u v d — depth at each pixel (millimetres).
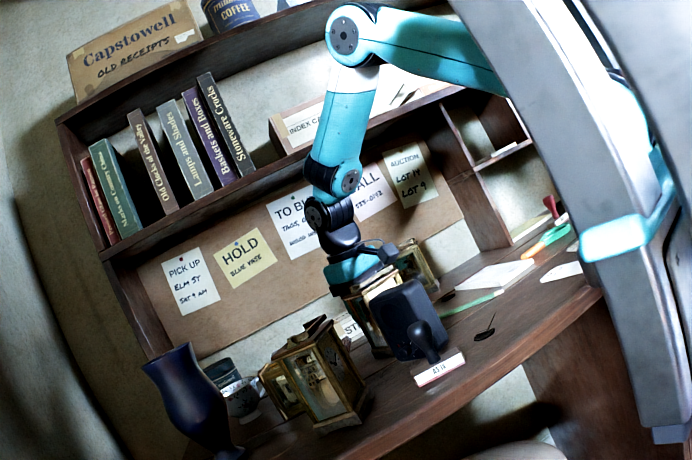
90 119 847
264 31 938
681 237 162
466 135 1203
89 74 812
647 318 152
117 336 938
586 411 919
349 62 582
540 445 697
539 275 684
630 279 155
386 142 1131
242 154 875
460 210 1154
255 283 1018
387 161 1125
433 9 1238
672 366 147
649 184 154
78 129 849
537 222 1074
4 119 909
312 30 1055
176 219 816
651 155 221
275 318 1019
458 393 462
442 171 1149
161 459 918
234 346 1002
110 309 942
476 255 1148
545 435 1154
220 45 895
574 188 165
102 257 772
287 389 625
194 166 841
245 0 953
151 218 993
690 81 73
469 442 1099
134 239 792
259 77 1093
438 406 455
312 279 1049
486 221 1065
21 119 925
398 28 517
